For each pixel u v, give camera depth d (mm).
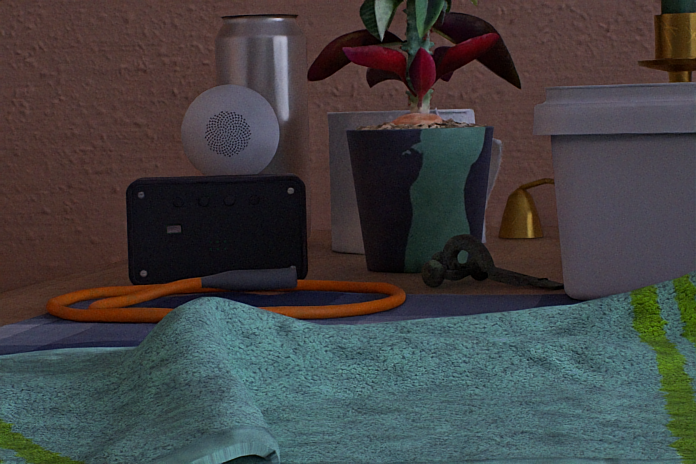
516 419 557
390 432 546
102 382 596
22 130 1647
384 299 909
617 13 1552
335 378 625
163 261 1063
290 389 615
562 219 930
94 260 1643
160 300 990
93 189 1639
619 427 542
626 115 891
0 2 1643
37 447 533
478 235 1146
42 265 1651
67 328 871
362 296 977
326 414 580
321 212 1605
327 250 1335
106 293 1012
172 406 544
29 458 514
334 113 1305
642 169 898
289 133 1358
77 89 1636
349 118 1290
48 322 900
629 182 903
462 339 645
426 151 1115
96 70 1632
